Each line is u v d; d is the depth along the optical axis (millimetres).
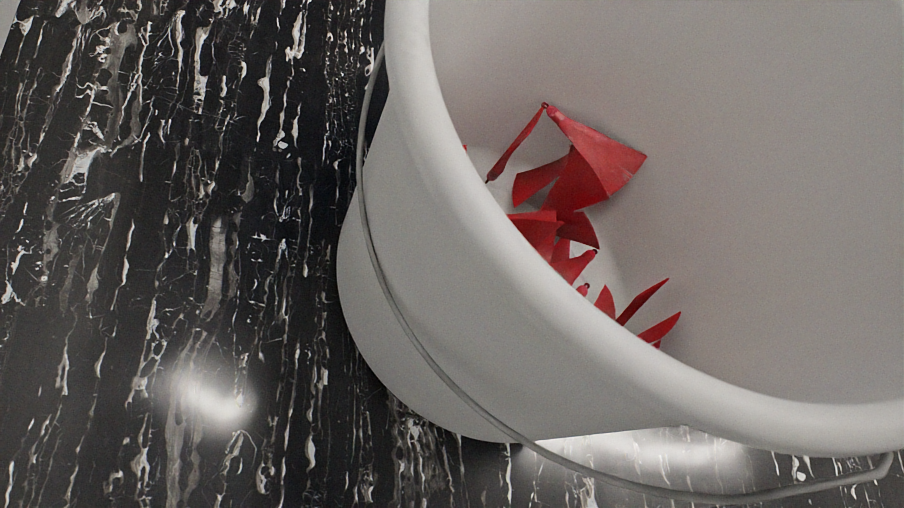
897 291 343
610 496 495
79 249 488
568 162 526
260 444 458
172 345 473
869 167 388
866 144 390
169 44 580
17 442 426
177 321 481
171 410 454
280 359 485
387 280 385
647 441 520
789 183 432
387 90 610
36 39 554
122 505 424
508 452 492
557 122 526
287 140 565
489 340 320
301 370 485
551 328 241
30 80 537
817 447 239
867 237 378
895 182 373
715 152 476
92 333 465
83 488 424
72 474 426
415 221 325
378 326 428
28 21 559
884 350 317
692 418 237
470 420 427
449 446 485
